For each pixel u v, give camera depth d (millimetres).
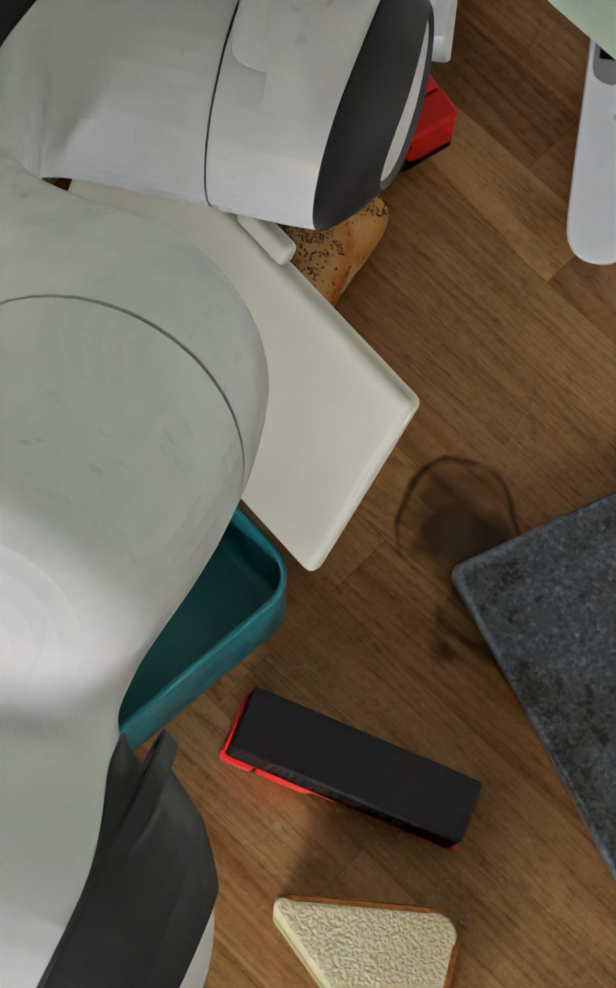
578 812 1256
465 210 1362
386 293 1346
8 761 768
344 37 1011
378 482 1313
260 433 865
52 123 1024
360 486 1165
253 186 1032
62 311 813
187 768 1264
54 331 804
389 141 1029
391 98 1024
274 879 1248
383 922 1201
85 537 756
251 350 855
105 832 765
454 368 1334
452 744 1271
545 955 1240
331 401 1149
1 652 762
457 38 1394
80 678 773
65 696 775
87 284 827
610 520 1296
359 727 1273
